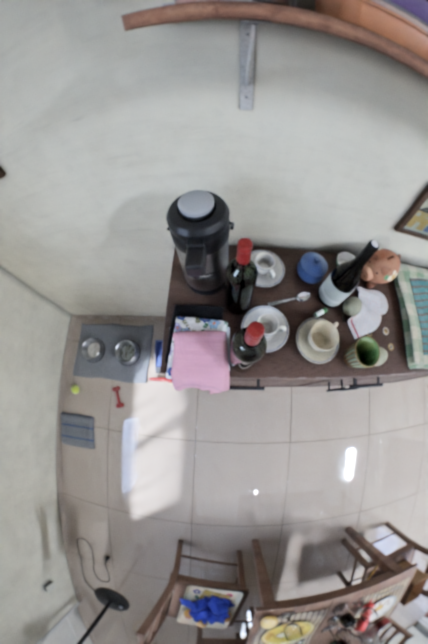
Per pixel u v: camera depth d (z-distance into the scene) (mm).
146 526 1207
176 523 1214
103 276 1045
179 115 351
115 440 1402
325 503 1192
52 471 1235
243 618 867
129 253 864
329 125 331
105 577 1032
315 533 1122
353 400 1391
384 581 414
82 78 228
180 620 608
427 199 416
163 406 1460
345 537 1076
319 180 486
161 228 724
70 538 1147
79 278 1061
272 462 1316
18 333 1073
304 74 233
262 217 652
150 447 1383
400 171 380
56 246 789
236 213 646
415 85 152
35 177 452
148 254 873
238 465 1325
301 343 654
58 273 1004
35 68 160
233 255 765
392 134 294
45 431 1249
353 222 607
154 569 1082
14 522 728
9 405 962
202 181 534
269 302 710
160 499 1272
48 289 1181
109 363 1556
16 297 1044
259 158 452
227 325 680
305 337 664
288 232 706
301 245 763
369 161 388
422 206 447
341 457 1283
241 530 1179
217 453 1356
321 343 647
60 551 1004
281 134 381
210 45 198
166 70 248
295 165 456
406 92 180
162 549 1145
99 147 410
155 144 422
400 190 436
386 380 1047
